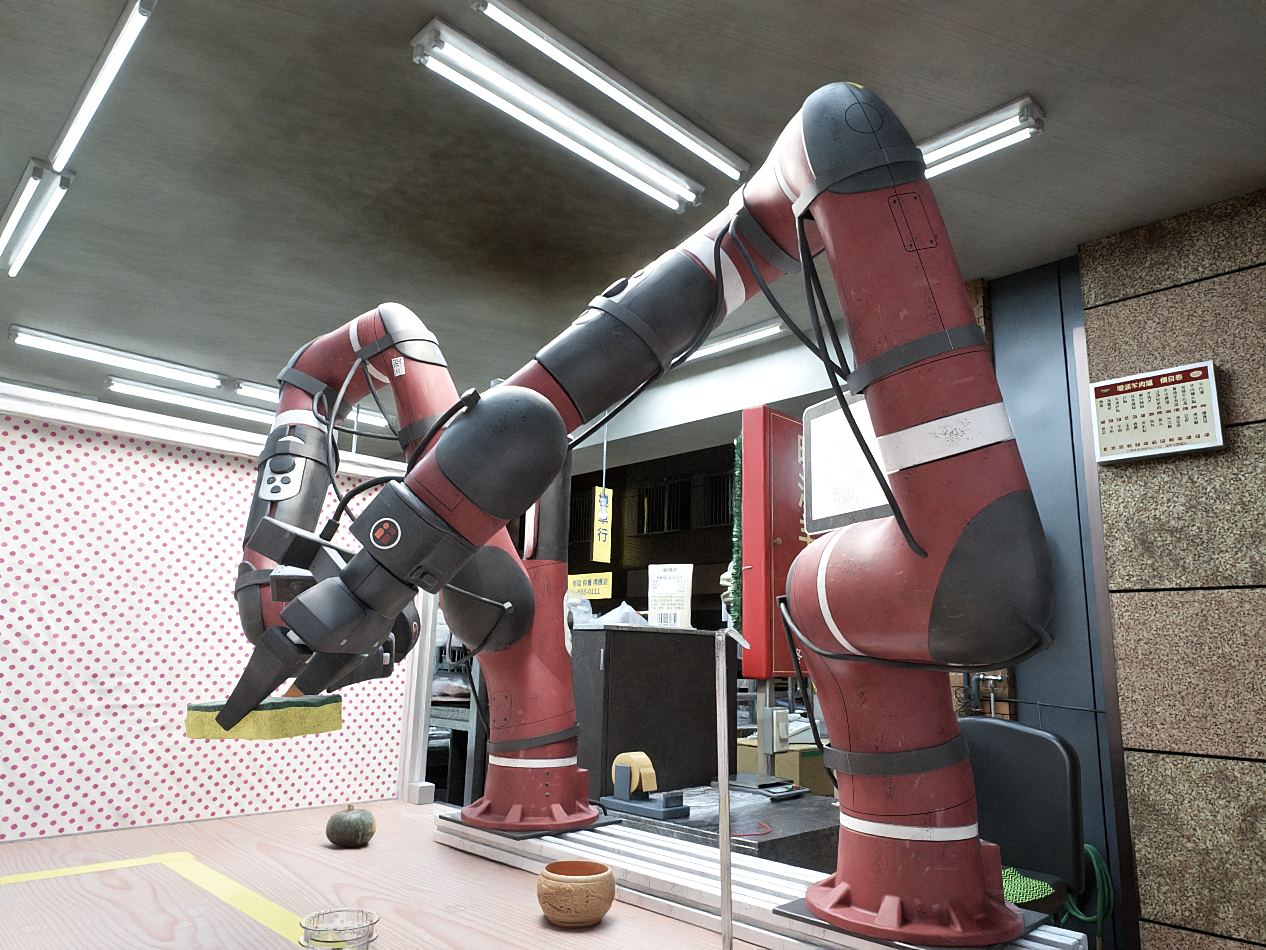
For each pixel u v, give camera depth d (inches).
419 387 44.35
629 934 34.80
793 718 142.23
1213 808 119.18
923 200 26.86
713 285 32.35
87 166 129.67
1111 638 132.67
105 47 102.82
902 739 32.09
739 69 104.60
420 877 42.72
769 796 80.06
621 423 226.04
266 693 23.52
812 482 40.01
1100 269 142.44
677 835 67.10
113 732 51.99
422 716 65.77
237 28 99.87
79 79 109.66
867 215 26.55
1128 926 124.75
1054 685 140.08
